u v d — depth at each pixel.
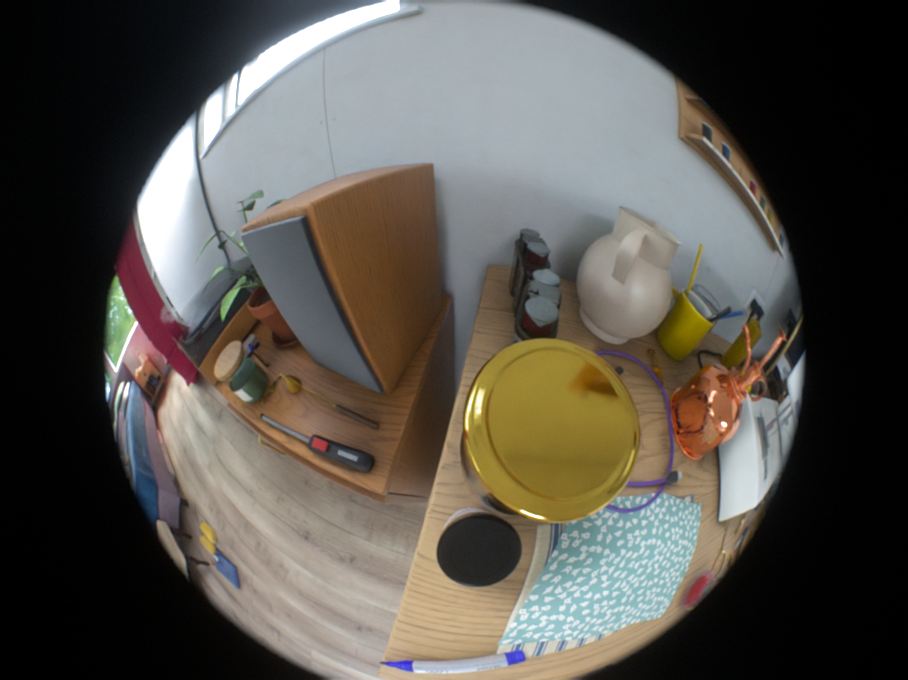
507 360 0.096
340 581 0.457
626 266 0.159
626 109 0.099
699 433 0.124
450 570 0.067
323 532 0.601
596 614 0.055
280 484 0.703
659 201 0.197
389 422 0.290
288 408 0.294
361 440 0.271
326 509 0.673
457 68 0.126
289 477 0.735
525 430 0.077
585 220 0.289
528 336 0.156
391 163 0.282
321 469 0.260
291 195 0.333
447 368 0.556
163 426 0.602
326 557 0.524
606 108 0.117
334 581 0.450
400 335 0.293
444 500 0.155
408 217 0.220
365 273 0.188
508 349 0.101
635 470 0.151
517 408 0.083
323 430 0.276
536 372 0.093
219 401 0.933
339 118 0.199
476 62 0.112
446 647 0.054
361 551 0.575
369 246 0.180
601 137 0.165
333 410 0.298
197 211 0.254
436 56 0.104
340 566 0.509
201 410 0.855
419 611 0.085
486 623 0.076
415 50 0.090
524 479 0.066
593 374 0.091
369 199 0.154
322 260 0.143
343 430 0.279
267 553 0.437
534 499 0.060
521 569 0.111
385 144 0.252
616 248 0.184
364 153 0.265
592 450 0.069
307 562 0.481
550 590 0.091
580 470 0.065
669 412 0.179
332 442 0.249
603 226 0.284
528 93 0.146
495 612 0.084
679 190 0.156
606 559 0.099
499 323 0.279
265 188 0.307
